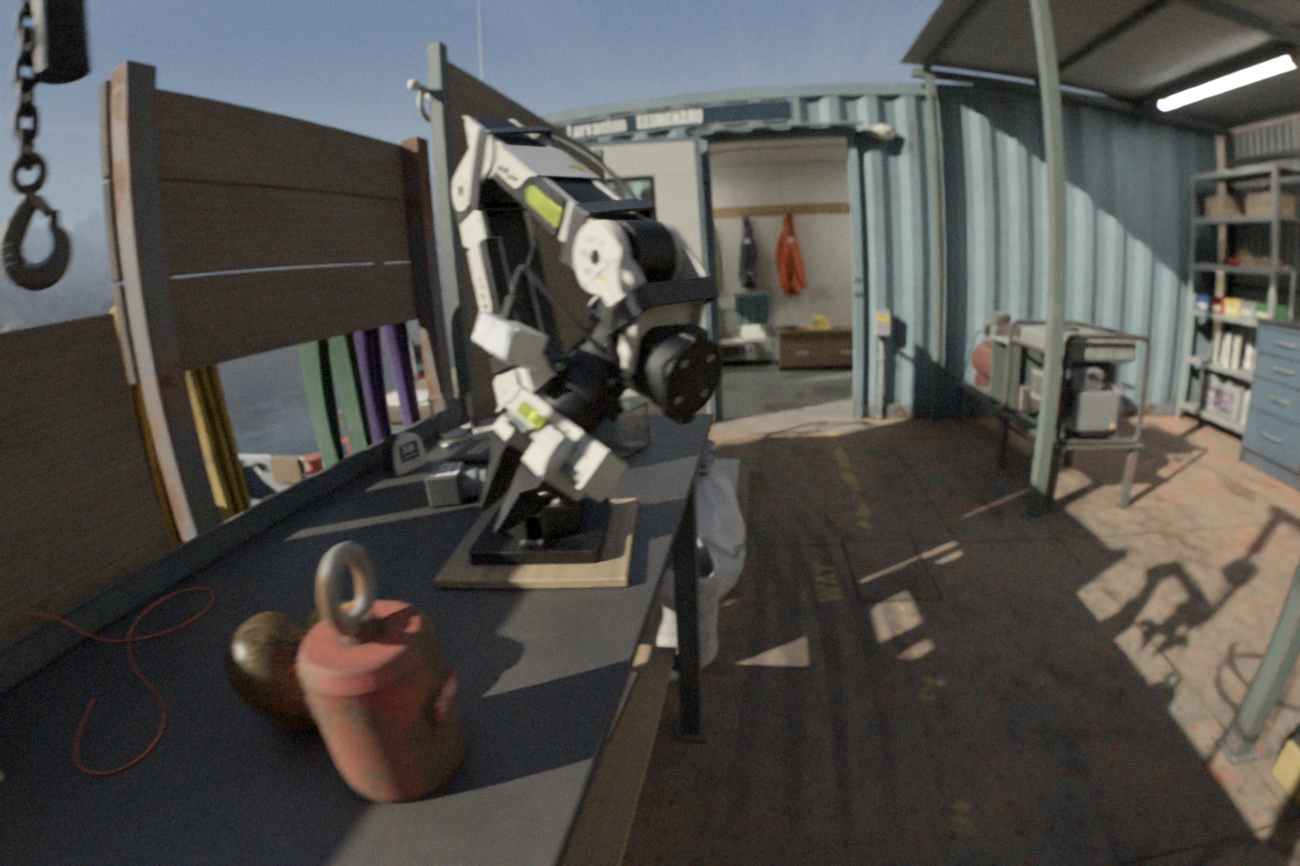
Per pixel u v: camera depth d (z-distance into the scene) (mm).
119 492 542
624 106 3755
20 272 229
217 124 697
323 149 948
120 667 396
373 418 1245
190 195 670
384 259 1170
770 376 5761
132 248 556
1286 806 639
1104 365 2208
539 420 426
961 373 3780
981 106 3204
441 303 1325
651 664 1247
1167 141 2880
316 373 1052
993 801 970
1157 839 733
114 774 276
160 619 483
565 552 570
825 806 1061
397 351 1331
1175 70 2200
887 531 2297
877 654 1544
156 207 576
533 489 402
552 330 581
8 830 200
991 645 1481
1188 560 1641
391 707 279
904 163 3468
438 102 1257
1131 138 2982
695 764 1232
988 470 2818
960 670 1407
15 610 391
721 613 1857
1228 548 1637
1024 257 3422
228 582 569
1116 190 3100
